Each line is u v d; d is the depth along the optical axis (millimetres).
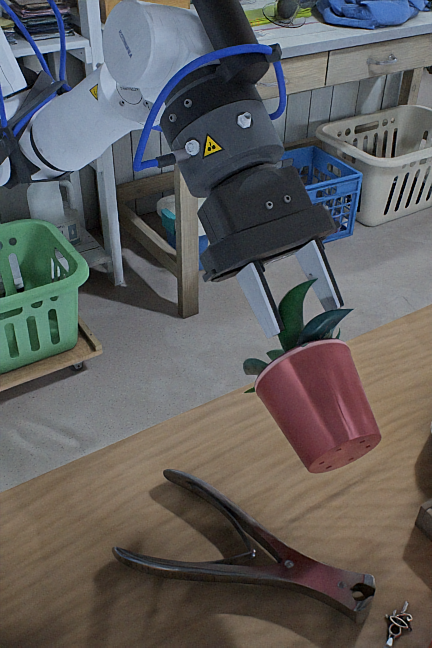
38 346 1931
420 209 2843
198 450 635
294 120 2951
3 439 1759
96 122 613
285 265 2486
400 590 520
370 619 501
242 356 2051
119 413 1843
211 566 514
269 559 541
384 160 2488
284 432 494
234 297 2311
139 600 511
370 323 2199
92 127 621
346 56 1958
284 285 2376
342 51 1939
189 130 509
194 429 657
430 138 2982
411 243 2634
